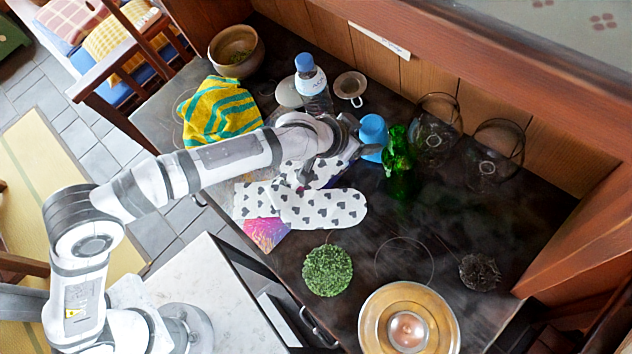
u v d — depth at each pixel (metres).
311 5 0.834
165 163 0.424
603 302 0.832
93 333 0.543
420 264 0.686
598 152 0.551
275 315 1.317
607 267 0.817
